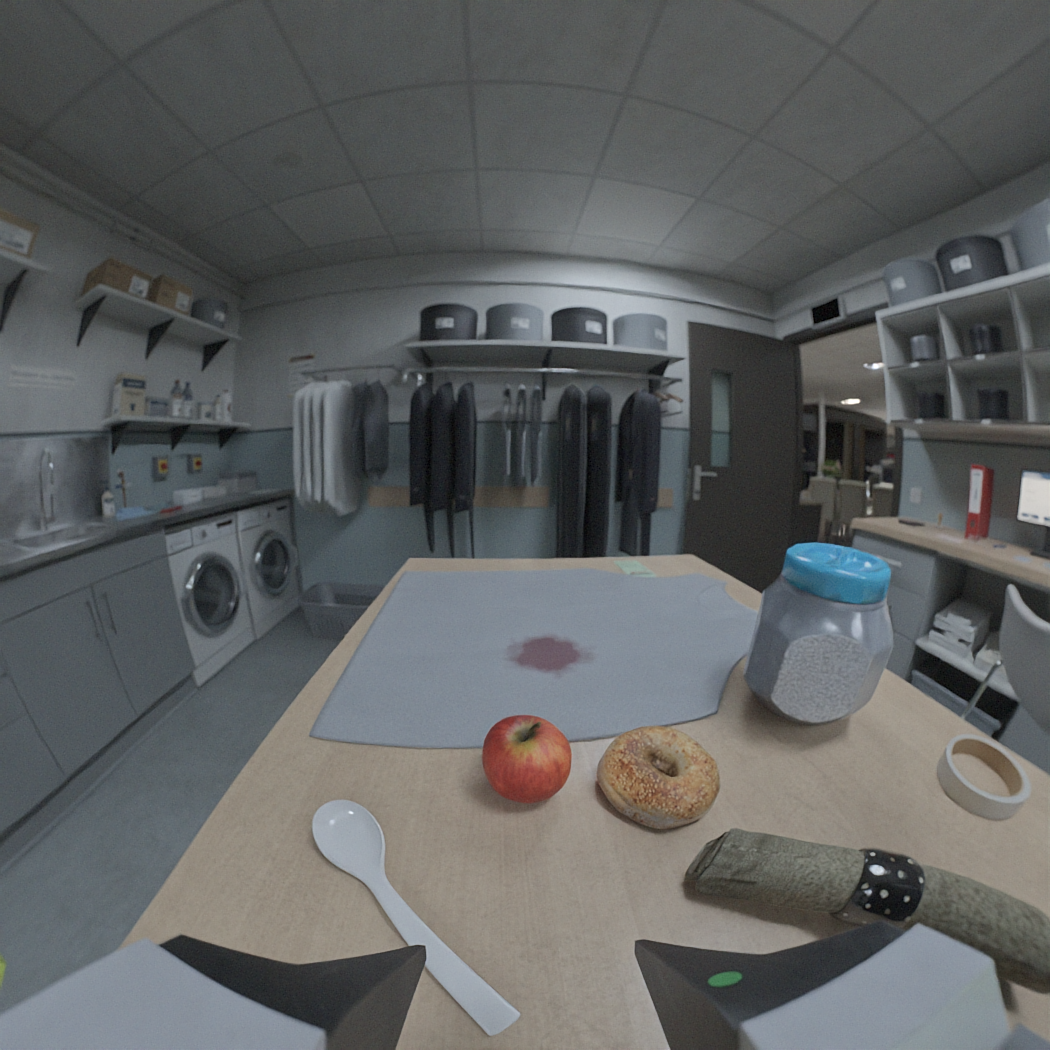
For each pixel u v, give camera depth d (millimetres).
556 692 351
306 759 232
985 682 296
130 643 873
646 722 296
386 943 88
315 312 2223
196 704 1182
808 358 3677
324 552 2472
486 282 2241
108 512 1094
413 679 367
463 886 140
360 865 142
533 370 2037
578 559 861
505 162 1287
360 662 390
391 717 301
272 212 1375
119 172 469
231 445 2327
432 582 681
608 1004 52
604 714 312
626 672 383
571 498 1916
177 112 388
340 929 90
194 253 1459
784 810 160
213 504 1557
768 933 66
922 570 834
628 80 677
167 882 65
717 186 1239
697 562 813
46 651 423
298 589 2471
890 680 256
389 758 252
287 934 73
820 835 121
